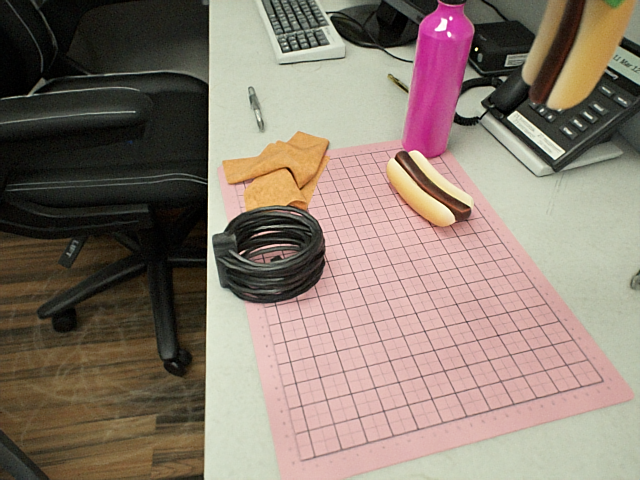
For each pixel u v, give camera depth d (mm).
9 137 766
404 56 1030
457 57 668
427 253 643
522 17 1105
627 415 500
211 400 504
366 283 607
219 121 854
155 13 1788
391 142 813
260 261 630
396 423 487
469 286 606
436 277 616
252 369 528
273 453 468
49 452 1186
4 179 844
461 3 637
